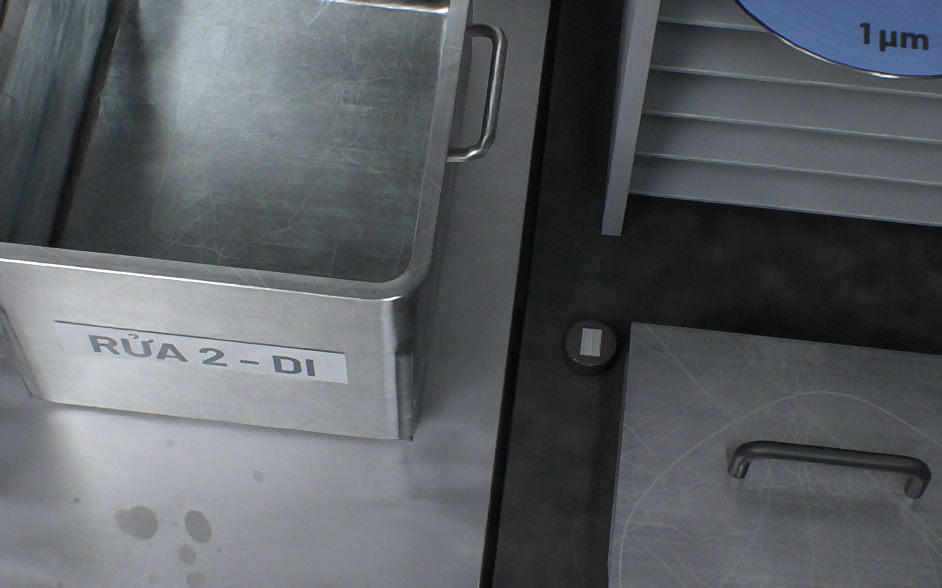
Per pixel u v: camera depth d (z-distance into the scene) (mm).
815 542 937
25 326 953
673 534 938
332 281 873
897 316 1071
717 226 1099
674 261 1087
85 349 968
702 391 977
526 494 1016
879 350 990
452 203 1105
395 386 967
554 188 1111
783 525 941
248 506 1011
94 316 934
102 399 1022
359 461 1024
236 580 991
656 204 1106
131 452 1026
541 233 1096
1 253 879
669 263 1086
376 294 870
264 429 1033
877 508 946
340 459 1025
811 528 940
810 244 1093
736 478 952
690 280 1081
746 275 1083
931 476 933
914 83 981
